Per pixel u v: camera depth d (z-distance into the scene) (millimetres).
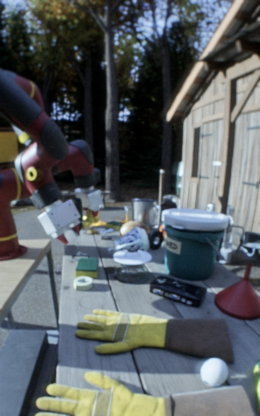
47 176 658
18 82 722
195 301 581
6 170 848
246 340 466
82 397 342
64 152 585
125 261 693
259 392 324
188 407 311
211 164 3869
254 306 532
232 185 3385
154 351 453
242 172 3103
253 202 2973
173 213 739
